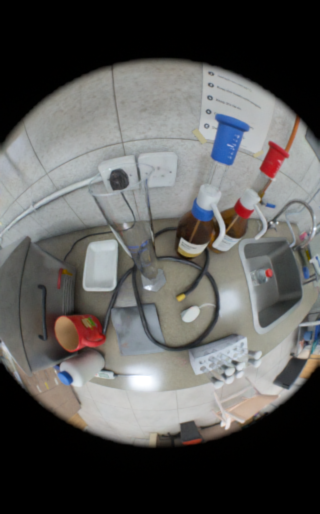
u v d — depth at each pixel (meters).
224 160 0.109
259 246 0.444
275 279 0.519
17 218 0.216
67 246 0.407
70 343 0.184
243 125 0.051
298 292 0.311
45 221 0.328
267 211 0.410
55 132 0.080
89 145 0.157
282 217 0.441
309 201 0.220
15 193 0.138
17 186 0.126
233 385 0.595
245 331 0.267
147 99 0.084
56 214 0.320
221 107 0.084
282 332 0.228
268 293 0.489
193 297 0.329
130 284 0.347
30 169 0.119
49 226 0.363
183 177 0.286
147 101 0.089
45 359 0.093
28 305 0.120
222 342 0.258
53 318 0.189
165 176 0.249
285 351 0.610
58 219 0.346
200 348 0.256
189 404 0.529
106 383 0.192
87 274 0.322
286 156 0.063
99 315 0.302
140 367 0.235
